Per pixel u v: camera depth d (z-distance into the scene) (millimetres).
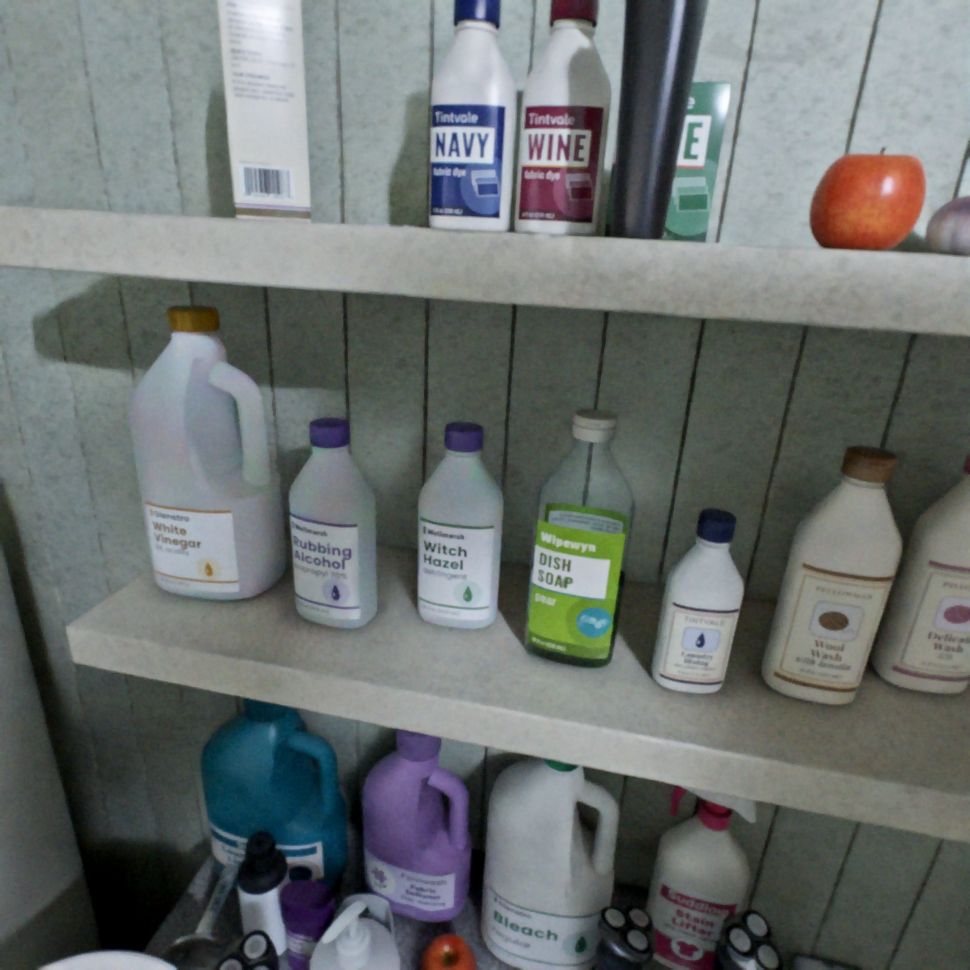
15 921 673
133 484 794
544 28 535
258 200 427
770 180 538
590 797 688
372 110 586
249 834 763
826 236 405
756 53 510
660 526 665
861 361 571
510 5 535
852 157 388
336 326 665
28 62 639
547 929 702
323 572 558
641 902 821
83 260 434
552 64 427
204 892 805
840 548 467
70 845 798
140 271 428
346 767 884
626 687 522
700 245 351
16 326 750
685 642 501
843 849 755
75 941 790
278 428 722
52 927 736
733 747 465
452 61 440
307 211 440
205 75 607
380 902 679
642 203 377
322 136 603
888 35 489
